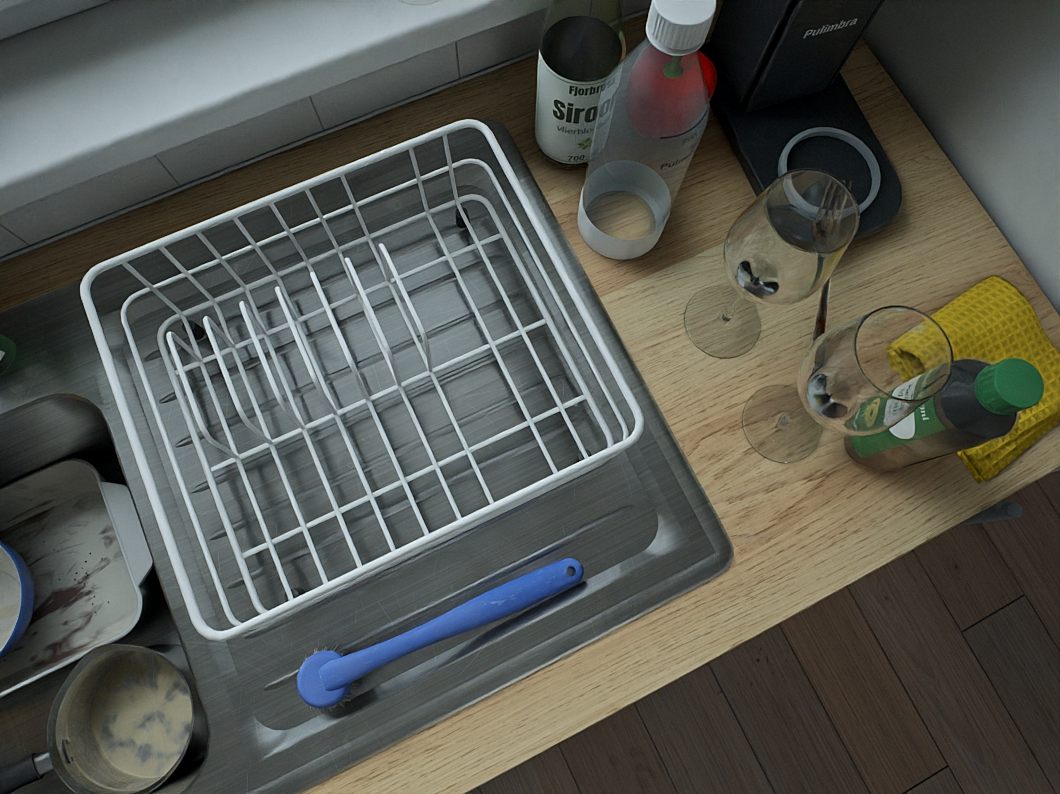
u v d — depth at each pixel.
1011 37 0.599
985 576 1.501
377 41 0.526
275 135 0.659
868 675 1.440
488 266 0.630
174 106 0.505
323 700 0.519
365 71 0.544
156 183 0.644
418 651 0.566
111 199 0.636
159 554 0.572
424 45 0.547
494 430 0.616
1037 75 0.592
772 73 0.630
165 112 0.503
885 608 1.477
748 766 1.386
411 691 0.552
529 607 0.578
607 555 0.591
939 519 0.604
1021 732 1.419
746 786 1.377
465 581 0.581
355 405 0.595
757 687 1.427
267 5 0.531
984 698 1.435
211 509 0.590
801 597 0.583
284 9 0.530
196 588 0.568
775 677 1.433
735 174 0.689
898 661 1.449
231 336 0.631
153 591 0.727
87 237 0.648
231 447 0.579
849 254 0.670
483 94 0.703
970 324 0.627
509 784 1.364
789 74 0.642
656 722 1.403
